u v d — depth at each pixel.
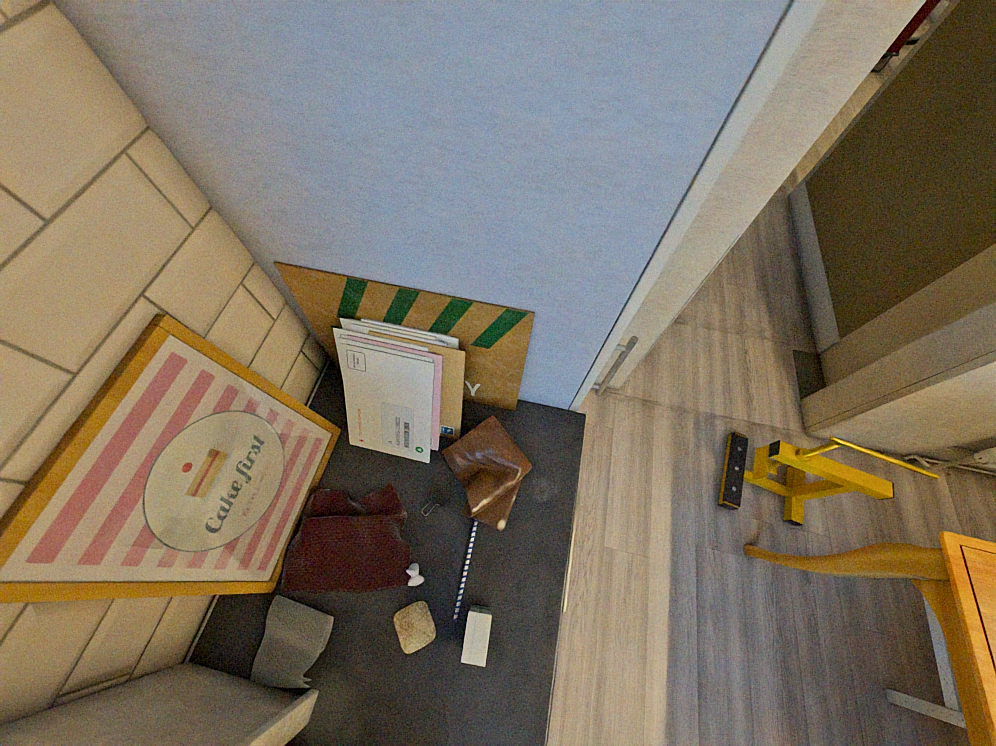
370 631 0.611
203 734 0.425
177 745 0.397
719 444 1.688
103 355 0.390
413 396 0.652
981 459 1.399
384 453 0.741
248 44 0.297
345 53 0.287
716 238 0.967
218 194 0.456
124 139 0.369
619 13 0.233
